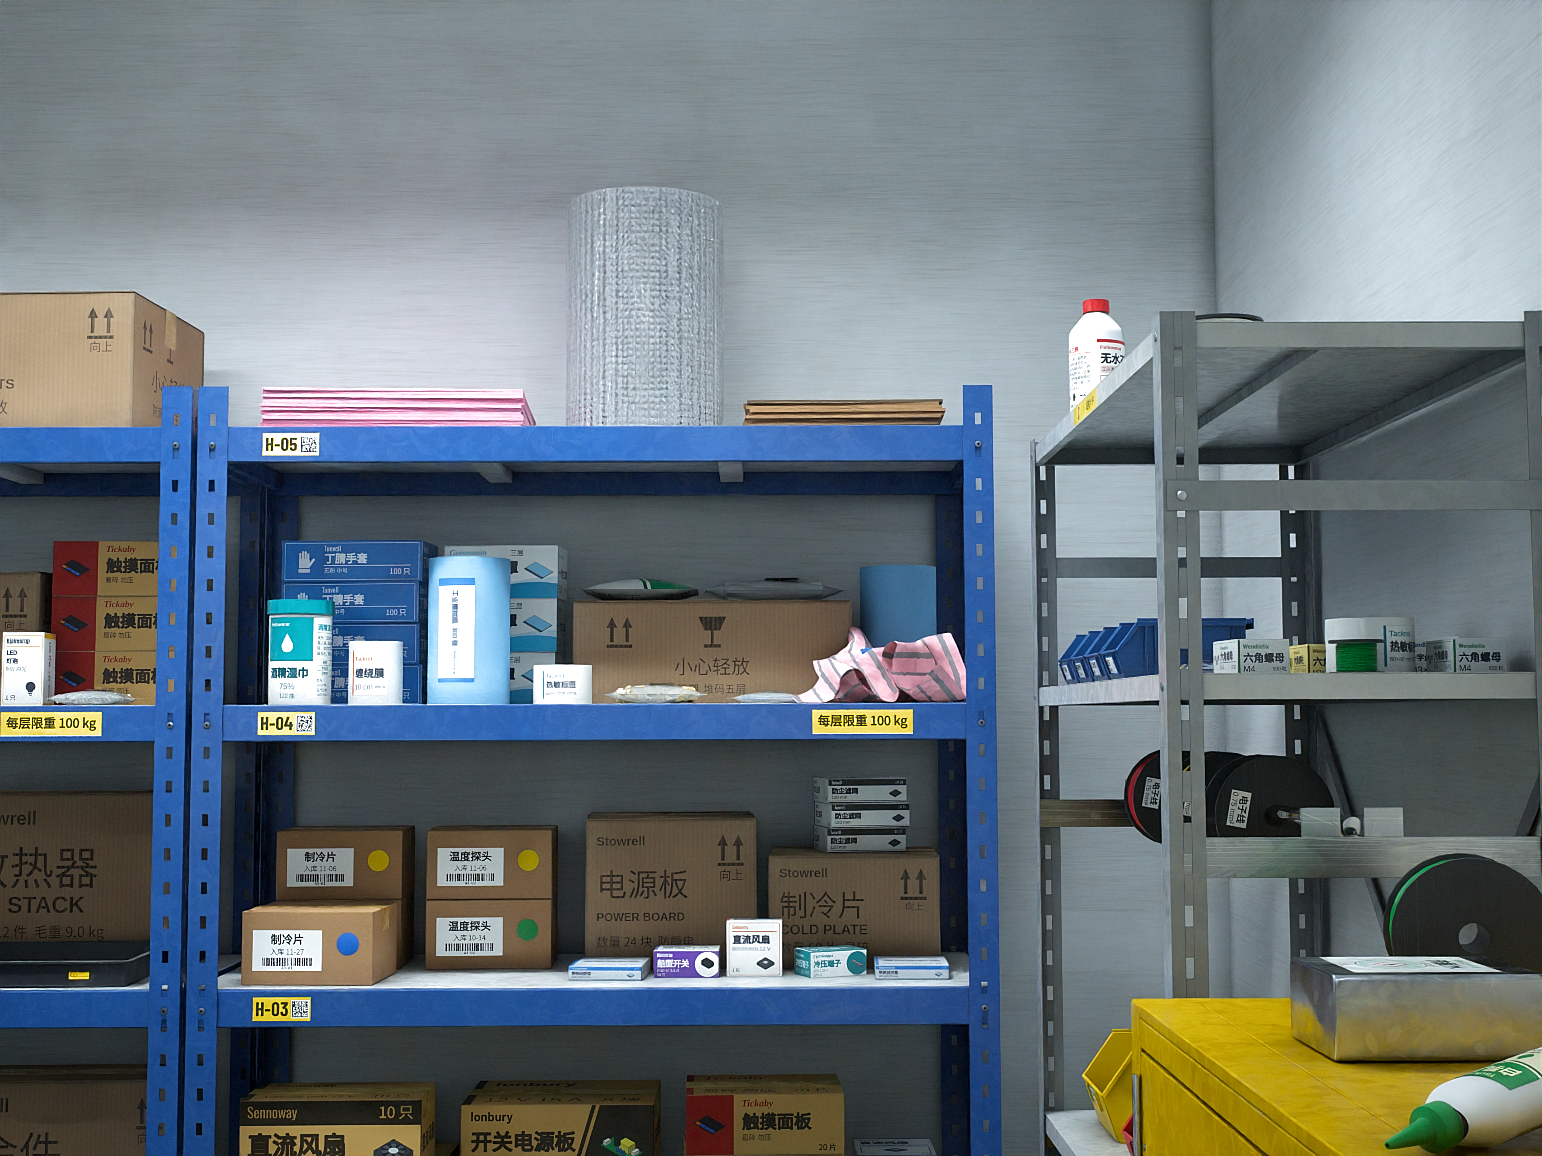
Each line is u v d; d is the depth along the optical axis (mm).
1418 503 1887
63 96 3391
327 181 3382
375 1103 2860
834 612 3107
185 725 2849
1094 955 3287
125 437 2882
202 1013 2813
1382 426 2424
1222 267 3328
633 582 3137
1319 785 2150
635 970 2906
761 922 2954
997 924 2833
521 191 3383
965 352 3366
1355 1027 1416
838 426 2891
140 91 3393
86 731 2848
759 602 3108
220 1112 3257
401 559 3139
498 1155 2965
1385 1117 1226
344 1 3408
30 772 3299
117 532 3332
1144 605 3334
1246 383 2252
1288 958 2926
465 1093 3262
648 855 3048
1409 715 2382
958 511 3330
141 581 3119
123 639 3115
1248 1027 1584
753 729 2855
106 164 3382
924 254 3379
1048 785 3309
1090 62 3408
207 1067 2809
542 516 3339
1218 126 3354
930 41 3409
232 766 3302
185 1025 2845
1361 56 2563
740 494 3315
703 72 3402
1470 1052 1415
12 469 3166
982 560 2874
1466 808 2192
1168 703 1873
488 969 3044
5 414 2946
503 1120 2969
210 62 3398
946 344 3367
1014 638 3328
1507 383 2069
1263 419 2524
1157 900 3295
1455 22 2220
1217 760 2371
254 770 3245
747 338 3366
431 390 2969
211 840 2835
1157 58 3409
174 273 3368
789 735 2854
